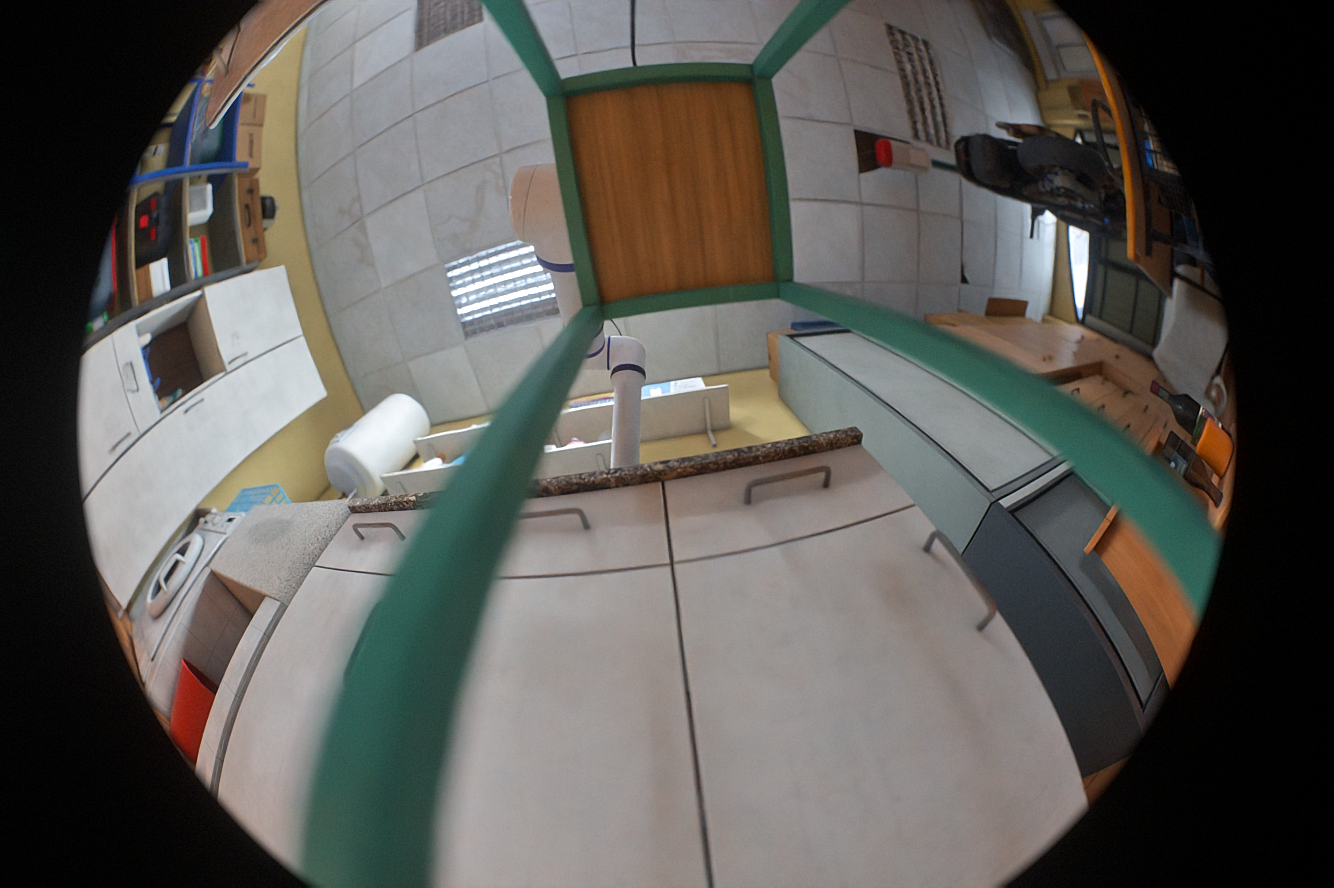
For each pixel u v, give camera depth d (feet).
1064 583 0.883
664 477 1.764
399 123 4.139
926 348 0.582
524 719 0.754
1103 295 4.017
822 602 0.999
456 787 0.501
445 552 0.235
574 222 1.179
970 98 3.671
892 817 0.303
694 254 1.345
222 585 1.126
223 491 2.742
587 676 0.896
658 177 1.170
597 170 1.138
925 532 1.115
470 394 7.640
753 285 1.351
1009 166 2.227
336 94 3.022
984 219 5.644
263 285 3.110
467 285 6.622
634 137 1.074
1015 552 1.365
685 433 5.681
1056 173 1.388
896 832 0.254
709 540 1.361
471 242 5.901
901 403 3.185
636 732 0.718
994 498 1.673
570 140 1.020
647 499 1.653
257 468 3.757
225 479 2.842
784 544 1.266
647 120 1.036
